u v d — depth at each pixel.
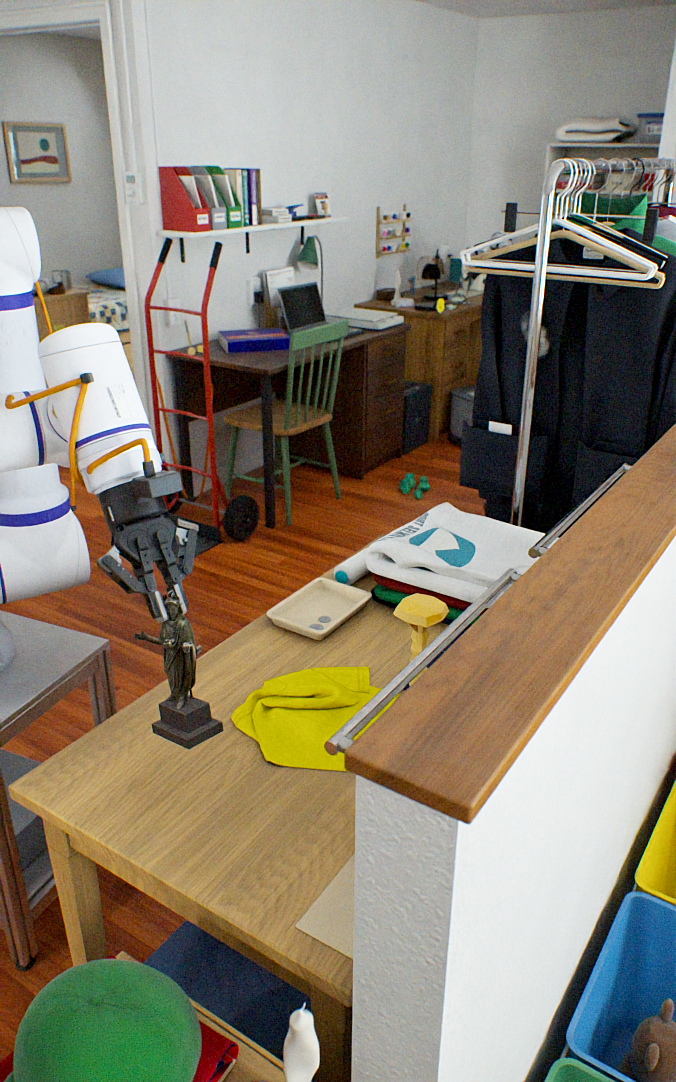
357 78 4.485
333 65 4.292
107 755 1.230
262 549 3.603
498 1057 1.043
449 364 4.857
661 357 1.823
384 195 4.967
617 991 1.592
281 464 4.575
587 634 0.905
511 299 1.948
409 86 4.923
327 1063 1.011
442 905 0.730
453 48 5.239
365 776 0.722
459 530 1.723
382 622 1.583
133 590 1.009
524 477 1.781
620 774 1.338
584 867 1.255
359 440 4.295
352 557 1.734
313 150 4.314
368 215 4.874
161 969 1.341
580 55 5.165
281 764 1.211
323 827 1.103
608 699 1.106
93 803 1.140
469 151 5.724
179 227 3.513
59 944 1.810
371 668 1.443
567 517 1.313
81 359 0.991
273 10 3.840
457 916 0.745
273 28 3.866
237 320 4.124
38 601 3.174
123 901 1.915
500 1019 1.000
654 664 1.371
